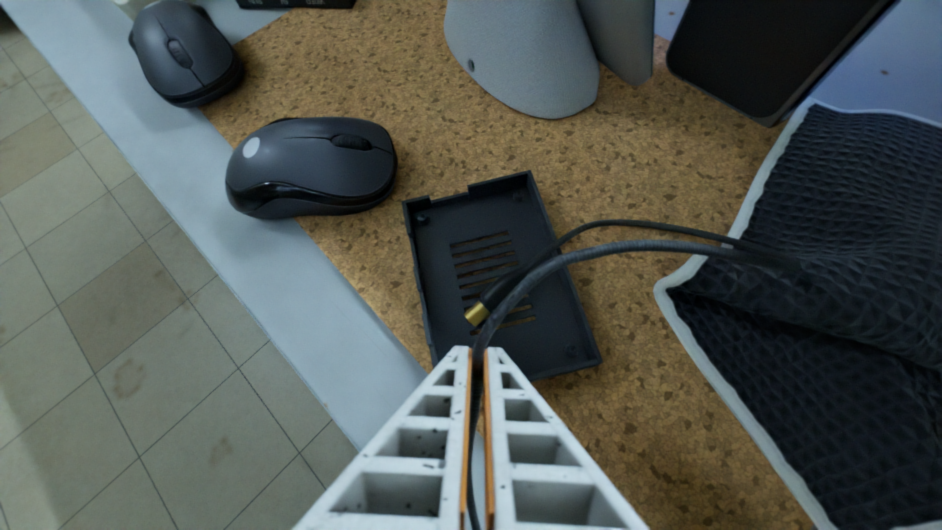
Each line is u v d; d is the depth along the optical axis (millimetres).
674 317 168
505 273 168
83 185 1320
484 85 235
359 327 186
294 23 286
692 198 195
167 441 941
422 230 196
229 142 240
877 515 132
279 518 850
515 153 217
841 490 136
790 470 141
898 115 193
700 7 195
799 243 169
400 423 78
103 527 875
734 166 200
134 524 872
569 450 72
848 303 137
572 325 169
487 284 181
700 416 154
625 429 154
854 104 214
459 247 190
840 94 218
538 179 208
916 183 167
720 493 143
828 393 149
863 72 223
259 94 257
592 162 210
